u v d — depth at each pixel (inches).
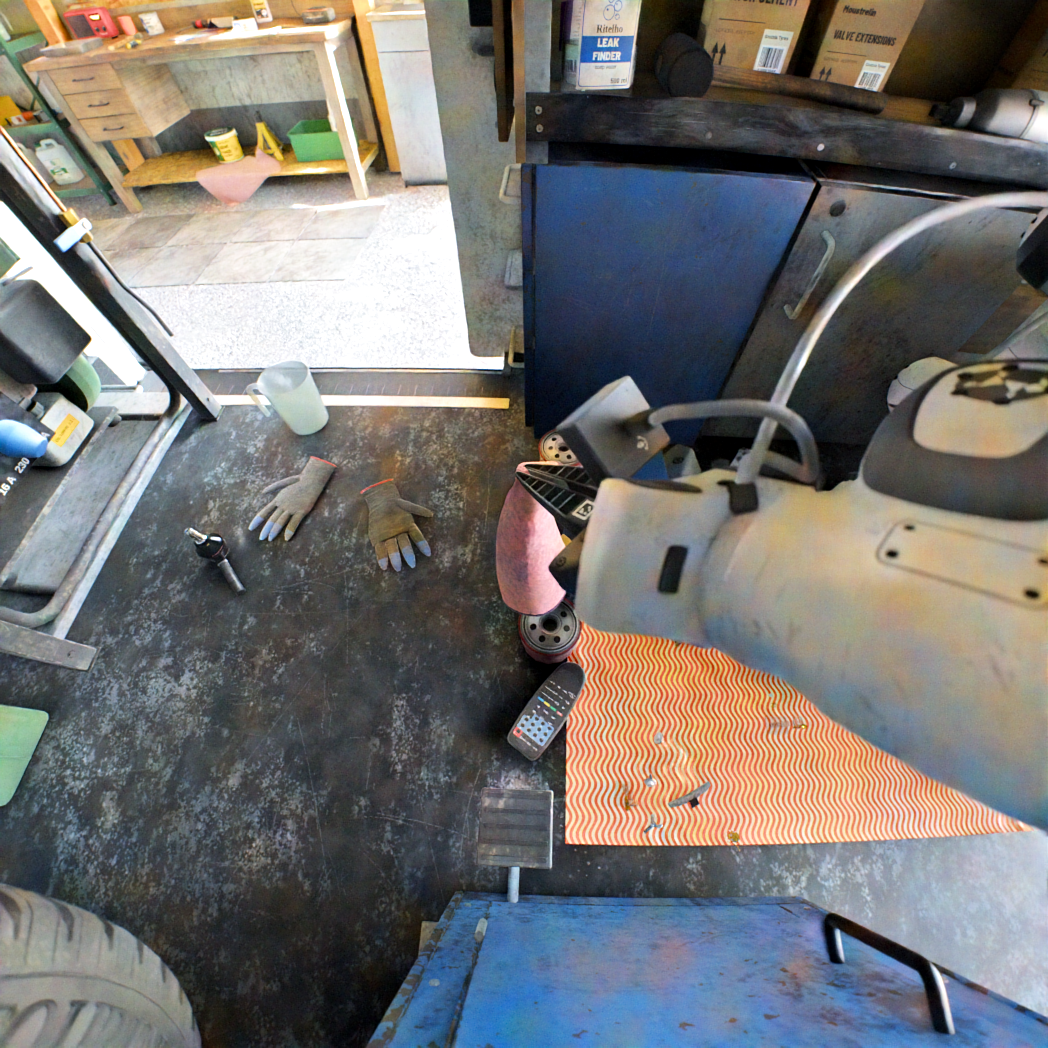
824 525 6.16
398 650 29.09
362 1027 19.01
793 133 18.11
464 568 32.27
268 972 20.01
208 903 21.44
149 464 34.82
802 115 17.47
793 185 20.10
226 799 24.15
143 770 24.74
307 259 94.42
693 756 25.71
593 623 7.05
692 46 18.33
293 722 26.55
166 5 89.49
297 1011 19.23
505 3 15.75
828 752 25.65
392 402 40.90
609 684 27.99
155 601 30.53
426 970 12.95
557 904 20.15
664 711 27.10
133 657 28.35
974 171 18.42
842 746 25.80
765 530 6.53
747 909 19.32
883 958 13.67
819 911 18.67
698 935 16.03
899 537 5.23
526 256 24.39
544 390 33.52
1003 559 4.41
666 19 21.99
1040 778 3.63
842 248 22.57
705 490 7.23
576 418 8.19
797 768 25.23
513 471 36.85
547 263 24.64
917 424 5.96
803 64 22.19
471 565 32.39
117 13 89.99
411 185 114.74
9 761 23.26
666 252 23.67
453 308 84.16
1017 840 22.75
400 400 41.03
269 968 20.10
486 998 11.27
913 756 4.72
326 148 104.96
